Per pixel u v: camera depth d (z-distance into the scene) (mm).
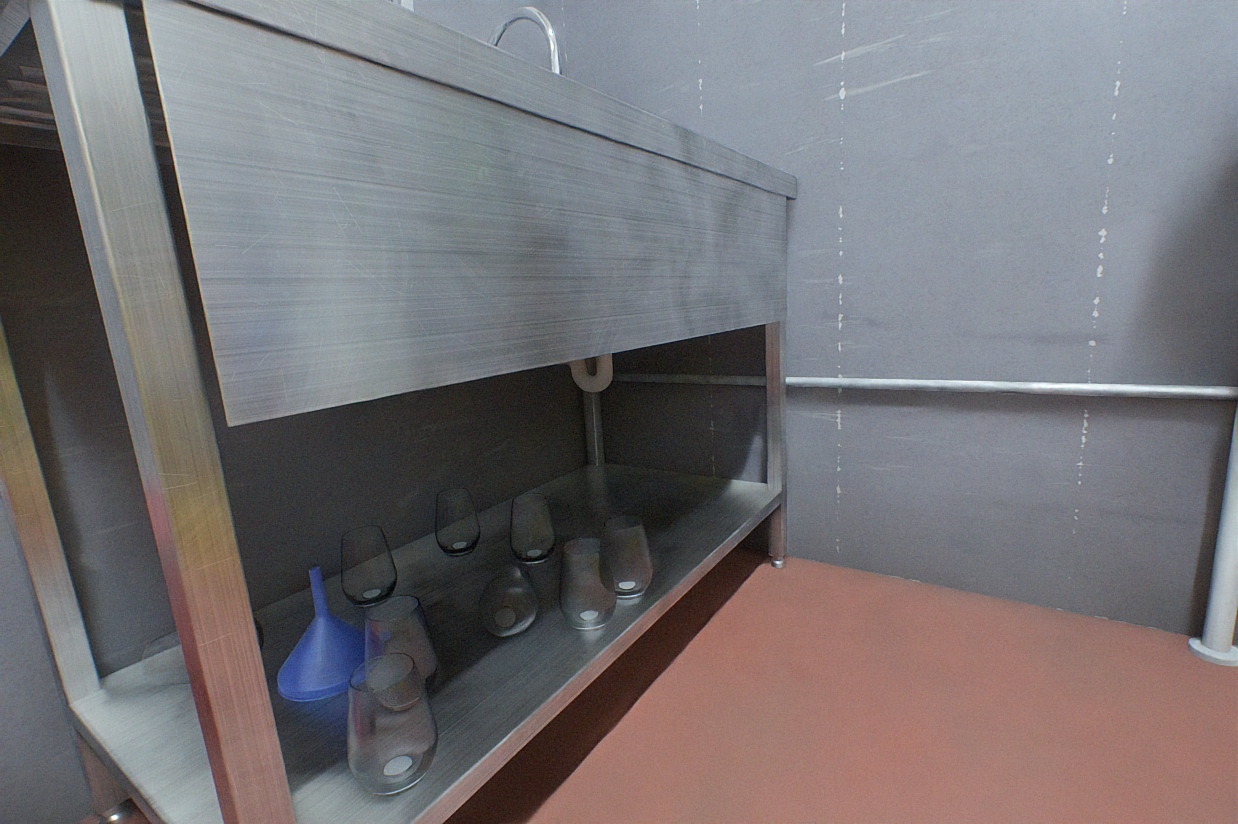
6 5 409
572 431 1644
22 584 738
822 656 1050
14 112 584
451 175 506
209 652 386
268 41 380
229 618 395
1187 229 939
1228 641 964
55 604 719
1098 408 1049
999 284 1096
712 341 1456
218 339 366
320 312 418
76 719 715
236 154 368
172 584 384
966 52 1055
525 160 579
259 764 417
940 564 1255
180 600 381
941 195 1120
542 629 835
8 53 472
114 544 812
